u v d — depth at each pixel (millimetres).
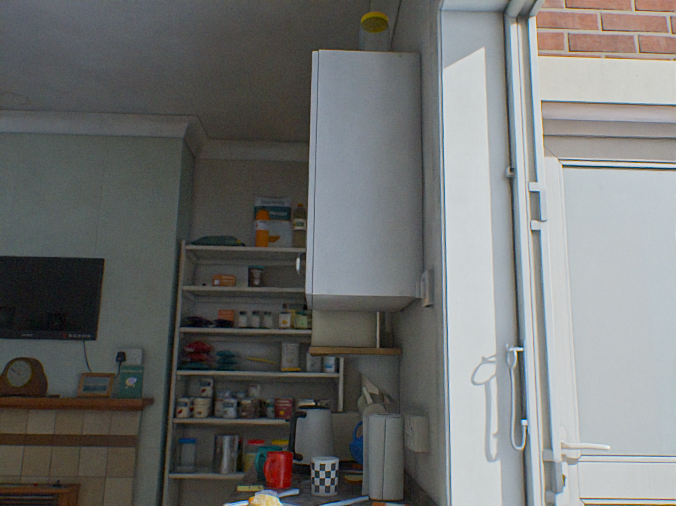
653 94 1815
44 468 3067
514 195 1323
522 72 1392
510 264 1302
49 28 2583
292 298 3656
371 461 1603
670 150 1937
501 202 1332
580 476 1714
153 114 3420
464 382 1246
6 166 3427
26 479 3053
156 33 2606
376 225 1602
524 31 1415
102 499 3046
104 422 3125
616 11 1879
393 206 1615
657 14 1882
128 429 3122
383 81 1691
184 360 3340
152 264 3339
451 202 1327
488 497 1200
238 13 2451
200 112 3391
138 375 3114
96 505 3039
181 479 3436
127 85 3086
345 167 1633
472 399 1239
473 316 1276
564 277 1835
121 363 3183
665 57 1851
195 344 3350
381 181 1628
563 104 1823
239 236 3748
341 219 1602
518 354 1262
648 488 1714
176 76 2983
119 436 3113
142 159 3466
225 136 3729
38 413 3123
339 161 1636
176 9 2431
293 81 3013
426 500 1396
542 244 1294
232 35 2612
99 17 2496
